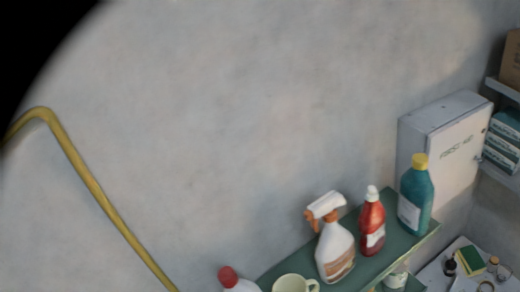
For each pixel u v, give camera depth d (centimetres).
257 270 91.8
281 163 72.9
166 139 48.6
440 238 179.9
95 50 27.8
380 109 82.7
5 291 35.7
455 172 110.3
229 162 62.5
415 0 60.7
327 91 67.0
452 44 80.8
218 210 68.6
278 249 92.7
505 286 176.2
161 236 61.1
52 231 40.0
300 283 84.8
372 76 72.2
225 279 61.6
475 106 94.1
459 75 94.0
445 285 177.0
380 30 62.6
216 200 66.4
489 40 89.7
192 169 57.0
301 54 55.4
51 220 38.8
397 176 108.5
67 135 33.2
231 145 60.0
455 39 79.9
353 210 103.3
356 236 98.6
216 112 52.4
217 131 55.5
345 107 74.1
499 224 176.1
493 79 93.0
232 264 82.9
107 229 49.8
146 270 62.9
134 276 61.2
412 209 89.6
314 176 83.7
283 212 84.5
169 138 48.9
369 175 99.8
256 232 82.0
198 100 48.0
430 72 84.4
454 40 80.0
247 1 39.6
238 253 82.0
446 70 88.1
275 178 74.8
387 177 107.2
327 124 74.3
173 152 51.4
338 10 52.1
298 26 49.9
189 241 67.8
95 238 48.6
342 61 63.2
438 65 84.2
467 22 77.0
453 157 102.0
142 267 61.6
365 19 57.8
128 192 49.1
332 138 78.7
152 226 57.9
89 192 42.5
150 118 43.5
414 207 88.5
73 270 47.8
